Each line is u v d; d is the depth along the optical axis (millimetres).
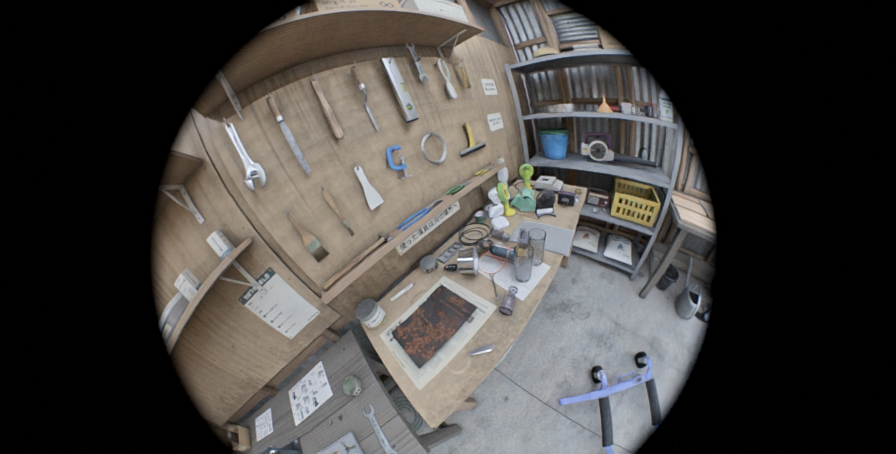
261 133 295
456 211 980
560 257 626
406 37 368
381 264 778
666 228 733
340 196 544
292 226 466
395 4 189
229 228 331
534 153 1447
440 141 722
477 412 847
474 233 967
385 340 636
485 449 635
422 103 593
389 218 700
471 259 666
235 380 373
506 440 640
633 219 782
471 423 800
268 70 196
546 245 698
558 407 667
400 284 862
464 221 1143
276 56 167
